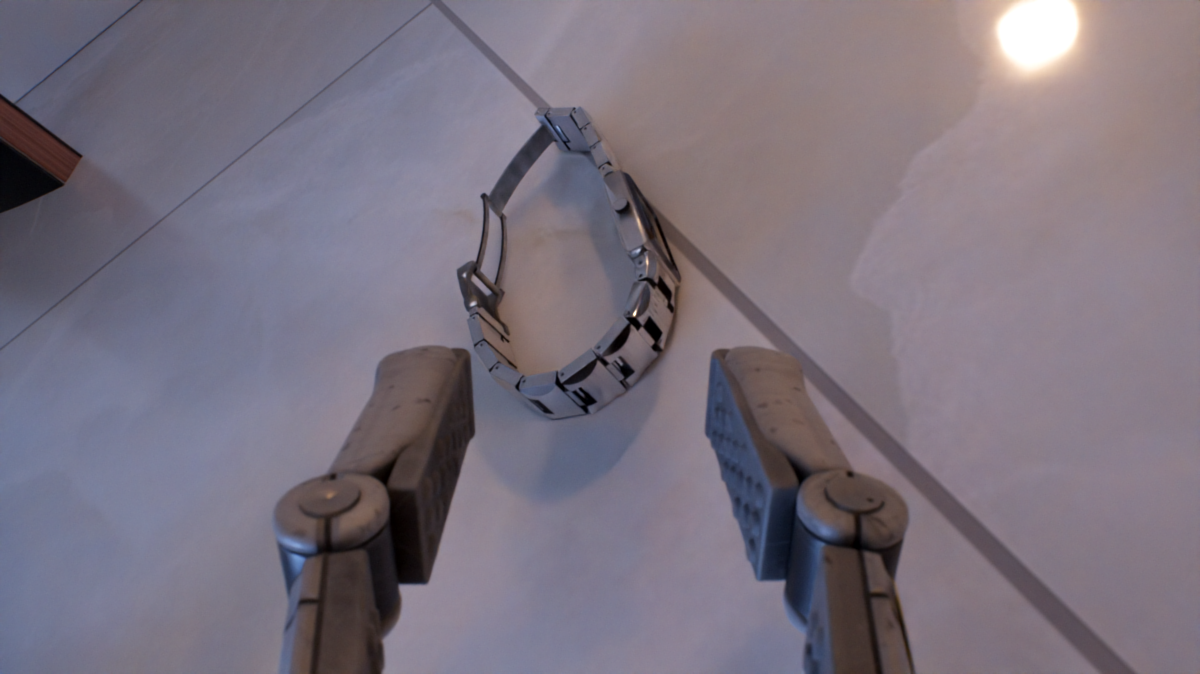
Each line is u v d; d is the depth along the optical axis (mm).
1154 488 115
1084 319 133
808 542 84
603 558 150
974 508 125
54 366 303
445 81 287
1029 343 135
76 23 563
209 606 191
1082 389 127
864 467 136
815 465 91
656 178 204
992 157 160
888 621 70
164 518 219
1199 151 141
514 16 291
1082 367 129
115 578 214
